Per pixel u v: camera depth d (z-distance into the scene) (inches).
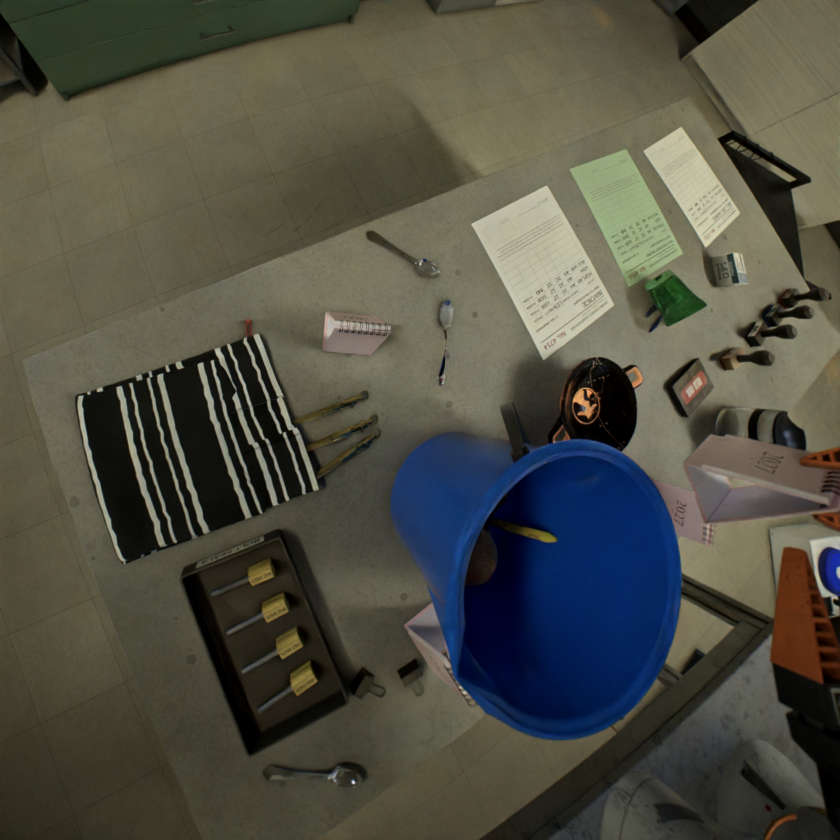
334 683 17.51
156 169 61.67
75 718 37.64
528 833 17.50
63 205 57.30
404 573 20.01
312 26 75.56
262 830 14.87
